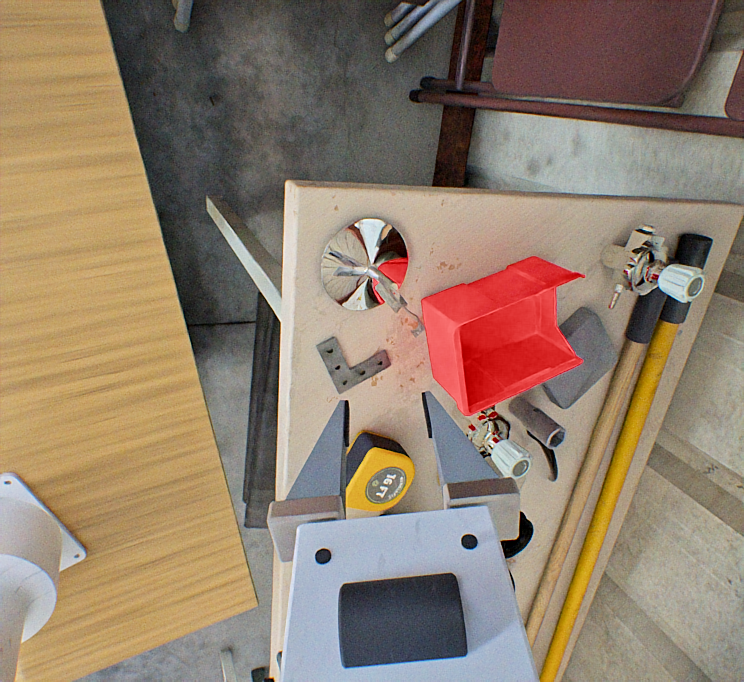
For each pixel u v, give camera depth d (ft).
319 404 1.721
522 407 2.040
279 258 4.112
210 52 3.352
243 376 4.421
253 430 4.521
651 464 2.909
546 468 2.381
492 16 3.789
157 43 3.221
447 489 0.723
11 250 1.363
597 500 2.677
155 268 1.525
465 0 3.844
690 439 2.672
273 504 0.731
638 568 3.029
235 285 4.061
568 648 3.286
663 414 2.585
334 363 1.658
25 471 1.623
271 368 3.984
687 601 2.780
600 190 3.052
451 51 3.970
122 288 1.511
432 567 0.609
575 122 3.176
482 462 0.780
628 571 3.096
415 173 4.269
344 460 0.862
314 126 3.799
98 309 1.509
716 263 2.249
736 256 2.498
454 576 0.562
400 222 1.560
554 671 3.125
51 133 1.293
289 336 1.579
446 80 3.756
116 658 2.090
